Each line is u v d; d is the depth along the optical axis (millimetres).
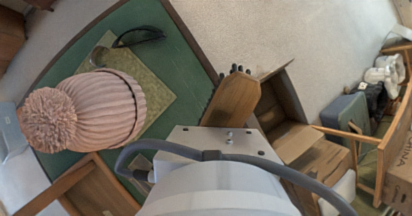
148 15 394
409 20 973
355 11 1130
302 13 1103
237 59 1099
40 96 153
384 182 426
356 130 859
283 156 785
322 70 1137
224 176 66
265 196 53
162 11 395
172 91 408
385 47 1088
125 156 117
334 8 1115
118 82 312
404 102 441
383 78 889
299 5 1098
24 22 934
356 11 1131
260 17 1090
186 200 52
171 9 394
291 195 1115
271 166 81
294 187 912
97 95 235
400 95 959
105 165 401
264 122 1118
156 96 403
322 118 1116
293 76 1125
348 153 658
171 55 403
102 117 235
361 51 1155
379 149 444
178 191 61
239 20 1085
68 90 205
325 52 1131
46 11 984
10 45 767
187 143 138
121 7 388
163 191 66
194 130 171
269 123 1121
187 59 405
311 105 1146
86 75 254
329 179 644
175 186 66
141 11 392
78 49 388
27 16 962
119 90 301
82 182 390
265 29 1097
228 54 1095
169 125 412
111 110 256
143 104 376
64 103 188
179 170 79
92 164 374
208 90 412
